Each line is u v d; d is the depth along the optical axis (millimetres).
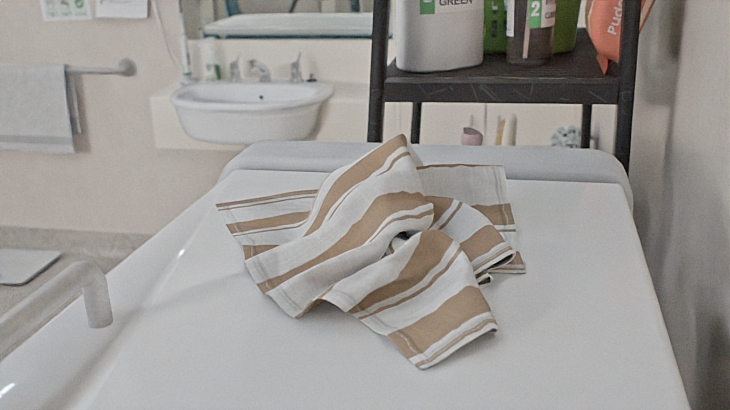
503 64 872
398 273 381
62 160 3178
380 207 425
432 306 371
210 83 2728
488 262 411
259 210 525
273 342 360
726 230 574
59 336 372
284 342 360
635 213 1066
